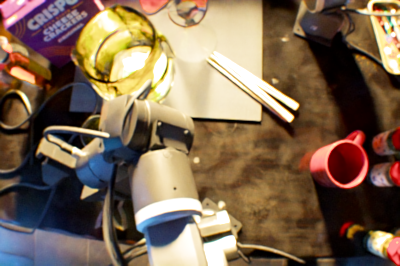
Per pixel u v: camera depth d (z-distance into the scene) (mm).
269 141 611
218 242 424
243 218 593
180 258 226
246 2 657
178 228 239
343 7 550
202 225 460
